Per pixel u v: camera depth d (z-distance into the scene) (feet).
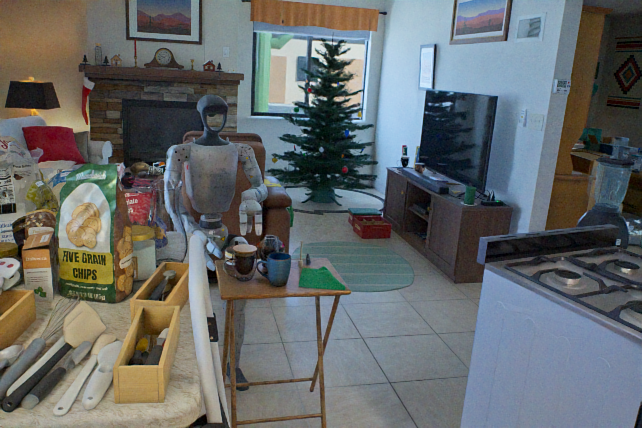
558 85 11.638
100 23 18.605
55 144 15.801
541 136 12.073
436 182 14.074
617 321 4.123
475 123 13.378
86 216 3.743
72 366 3.052
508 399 5.111
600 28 12.148
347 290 6.537
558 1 11.456
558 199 12.998
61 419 2.617
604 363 4.149
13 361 2.973
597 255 5.806
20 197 4.860
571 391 4.450
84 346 3.156
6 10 18.934
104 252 3.764
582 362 4.337
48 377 2.827
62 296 3.918
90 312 3.533
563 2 11.298
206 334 2.877
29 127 15.771
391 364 9.106
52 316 3.487
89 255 3.781
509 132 13.315
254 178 7.613
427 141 16.152
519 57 12.879
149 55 19.241
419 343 9.891
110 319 3.649
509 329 5.050
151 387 2.753
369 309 11.205
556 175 12.805
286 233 11.600
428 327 10.553
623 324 4.078
